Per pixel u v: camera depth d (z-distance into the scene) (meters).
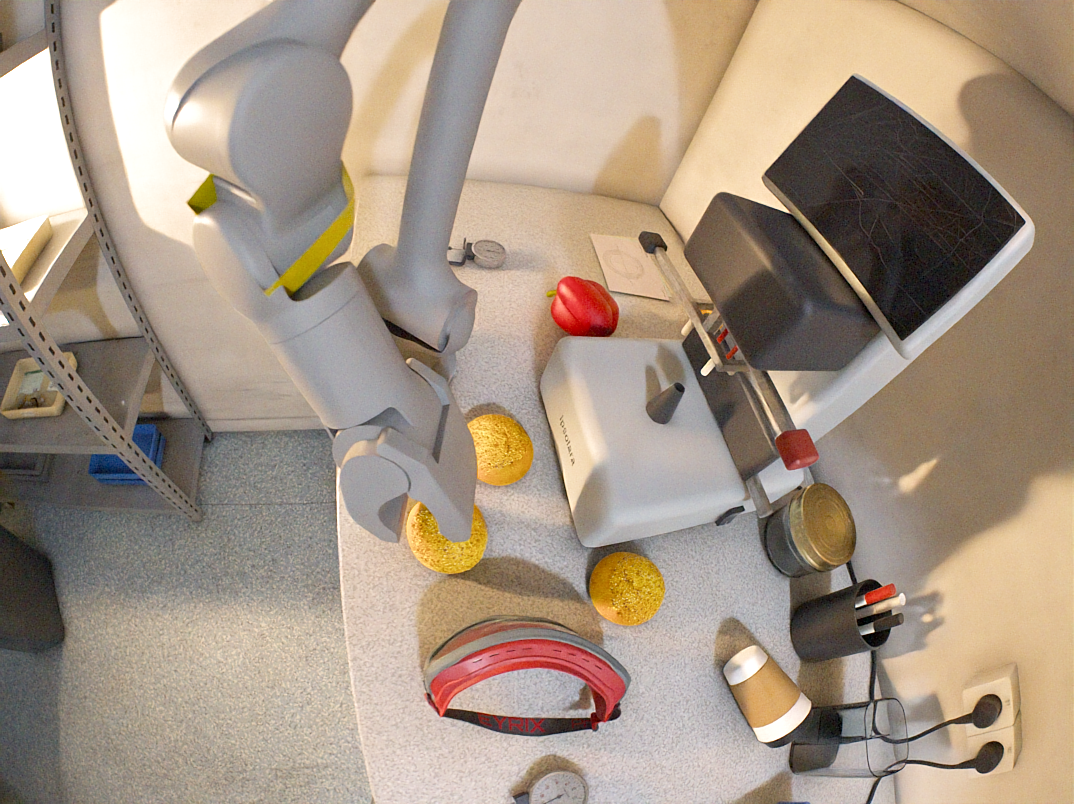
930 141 0.160
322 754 0.811
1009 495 0.249
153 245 0.656
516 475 0.415
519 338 0.543
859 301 0.229
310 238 0.186
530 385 0.506
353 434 0.249
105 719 0.599
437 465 0.264
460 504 0.285
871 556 0.433
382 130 0.634
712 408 0.419
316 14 0.115
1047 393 0.207
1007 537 0.244
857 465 0.470
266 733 0.796
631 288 0.658
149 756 0.603
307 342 0.203
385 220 0.622
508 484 0.420
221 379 1.053
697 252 0.287
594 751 0.295
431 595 0.350
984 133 0.222
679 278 0.332
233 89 0.104
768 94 0.536
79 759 0.458
